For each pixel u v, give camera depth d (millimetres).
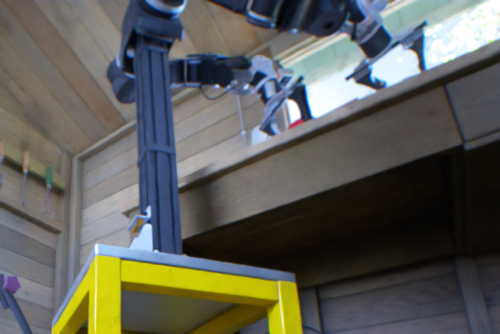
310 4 711
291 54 1504
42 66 1938
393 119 703
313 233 1187
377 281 1183
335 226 1141
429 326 1067
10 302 990
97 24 1710
